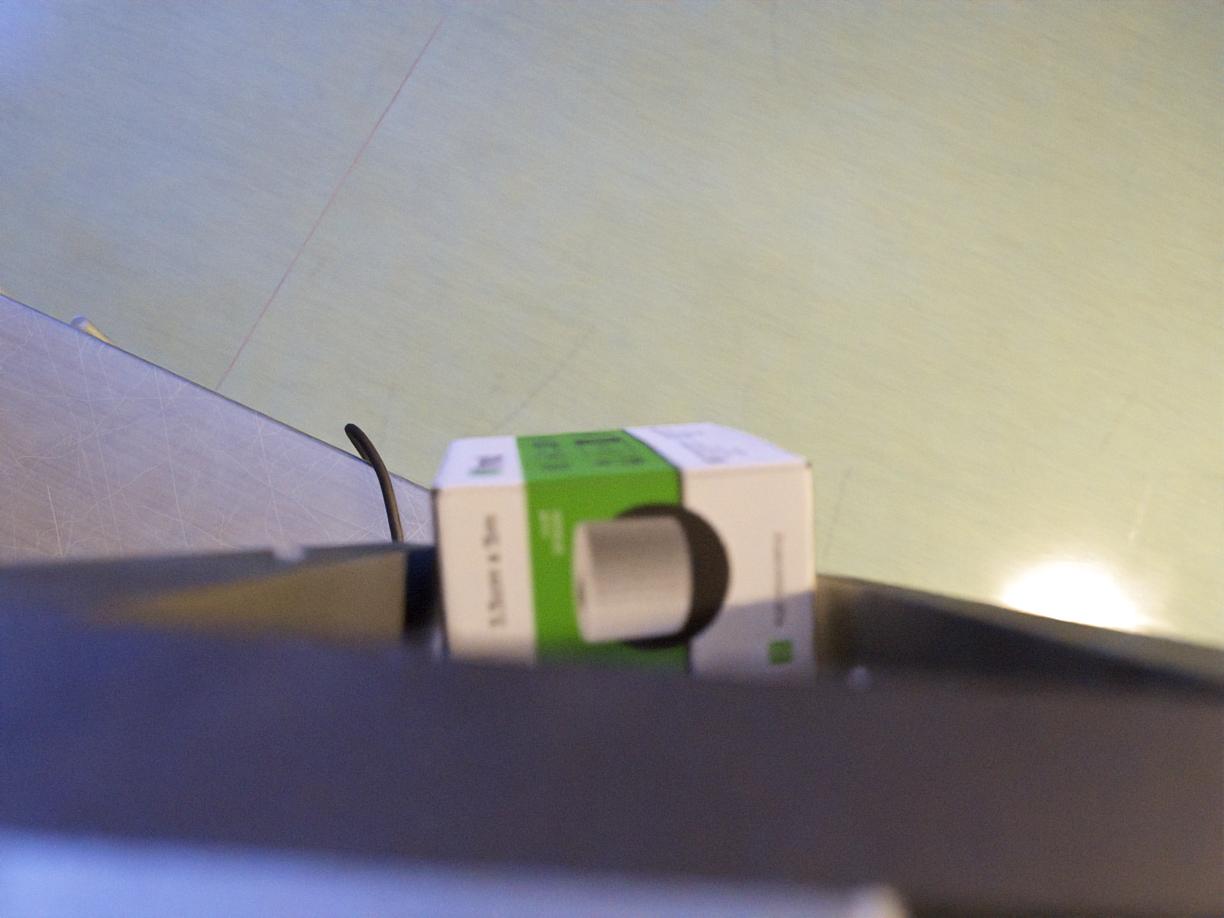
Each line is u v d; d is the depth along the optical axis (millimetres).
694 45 1629
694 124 1589
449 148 1537
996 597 1429
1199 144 1673
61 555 505
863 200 1581
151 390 532
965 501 1463
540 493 102
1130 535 1473
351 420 1409
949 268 1563
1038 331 1549
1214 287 1601
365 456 603
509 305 1477
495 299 1478
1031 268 1577
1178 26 1736
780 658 109
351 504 526
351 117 1536
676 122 1587
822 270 1541
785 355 1498
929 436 1485
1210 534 1486
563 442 136
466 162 1533
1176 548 1475
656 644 106
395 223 1495
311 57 1557
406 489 531
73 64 1516
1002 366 1527
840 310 1526
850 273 1544
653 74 1607
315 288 1456
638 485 104
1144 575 1459
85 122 1492
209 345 1419
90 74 1514
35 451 518
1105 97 1680
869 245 1561
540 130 1560
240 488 523
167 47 1539
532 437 146
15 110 1487
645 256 1519
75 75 1512
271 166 1501
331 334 1440
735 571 106
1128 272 1593
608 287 1500
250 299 1442
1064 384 1529
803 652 109
